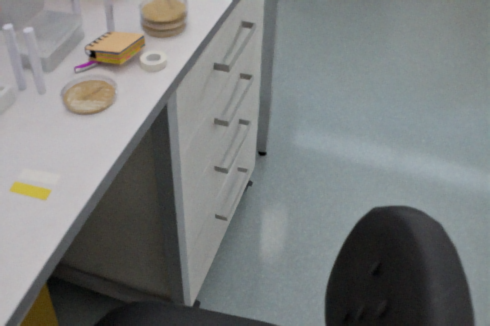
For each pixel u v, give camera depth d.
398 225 0.502
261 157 2.075
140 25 1.008
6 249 0.623
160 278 1.432
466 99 2.392
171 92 0.885
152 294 1.504
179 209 1.173
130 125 0.795
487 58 2.665
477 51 2.711
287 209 1.887
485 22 2.958
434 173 2.033
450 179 2.011
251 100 1.618
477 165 2.072
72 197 0.688
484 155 2.116
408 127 2.230
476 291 1.641
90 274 1.549
